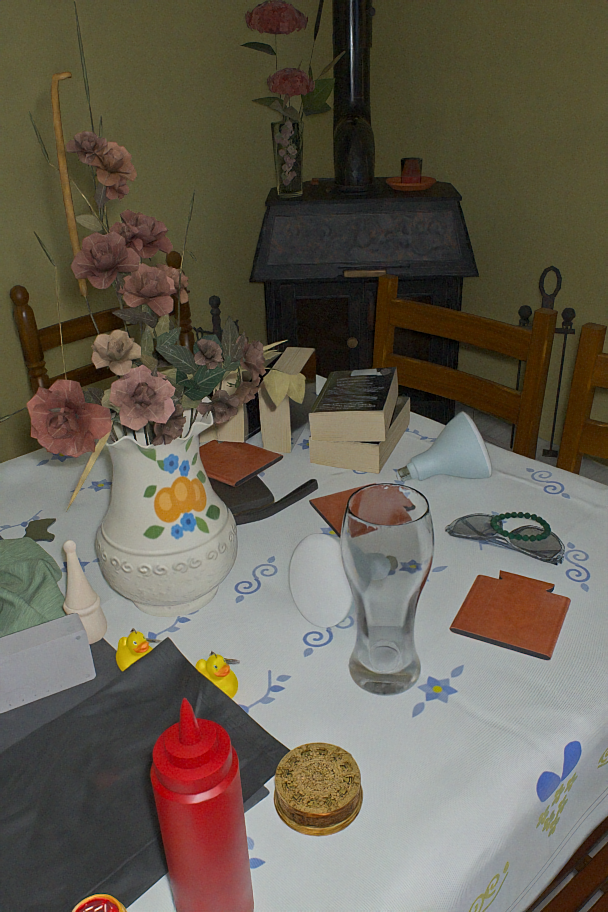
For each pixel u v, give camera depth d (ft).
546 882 2.308
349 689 2.437
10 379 6.485
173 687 2.427
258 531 3.249
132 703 2.391
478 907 2.019
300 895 1.847
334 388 3.821
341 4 7.722
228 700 2.348
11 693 2.378
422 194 7.292
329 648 2.606
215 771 1.509
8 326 6.340
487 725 2.281
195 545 2.611
